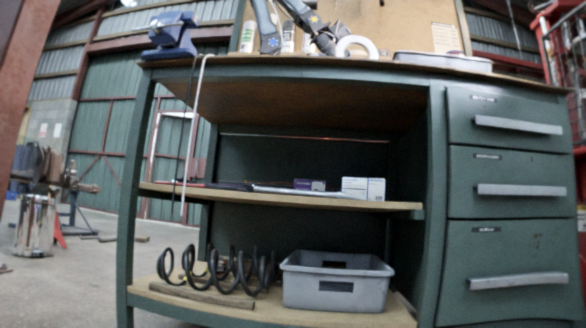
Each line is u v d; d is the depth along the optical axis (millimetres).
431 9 1472
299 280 774
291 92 1001
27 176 1673
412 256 948
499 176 670
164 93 5568
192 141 5274
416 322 653
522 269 618
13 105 1008
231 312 703
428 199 725
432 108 736
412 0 1492
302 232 1337
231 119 1355
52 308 747
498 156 678
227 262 1203
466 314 618
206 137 5312
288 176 1387
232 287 864
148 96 837
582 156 827
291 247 1330
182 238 3425
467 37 1410
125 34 5758
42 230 1280
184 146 5583
